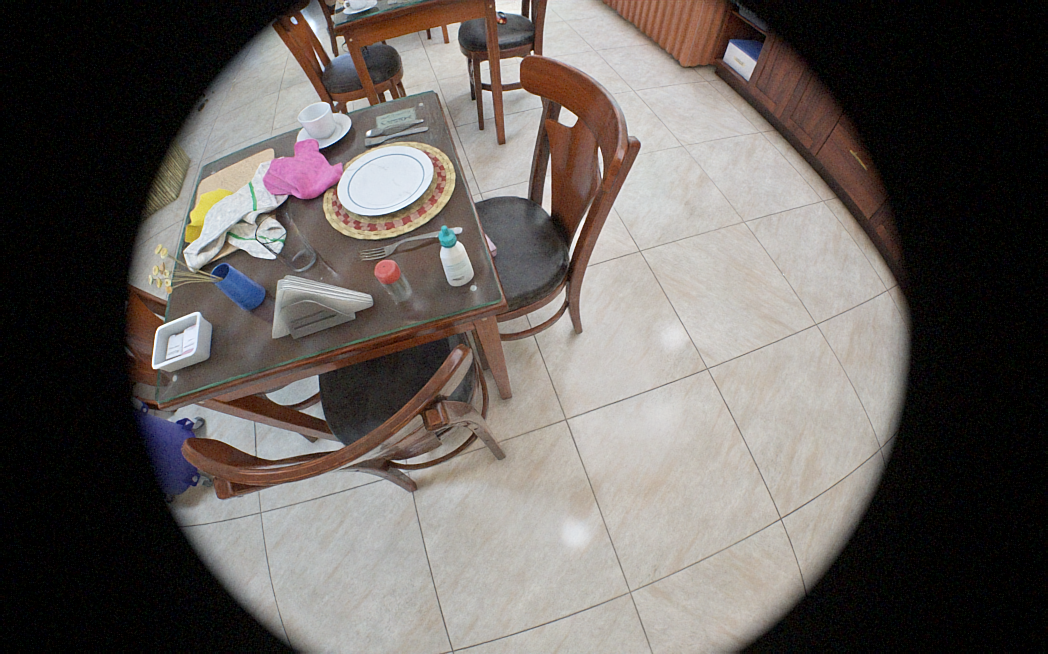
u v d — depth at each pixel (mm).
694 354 1334
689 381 1289
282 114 2177
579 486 1153
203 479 1134
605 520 1104
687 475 1150
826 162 1614
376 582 1040
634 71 2196
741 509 1090
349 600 1015
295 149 733
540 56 726
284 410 829
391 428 396
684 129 1912
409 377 822
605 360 1338
